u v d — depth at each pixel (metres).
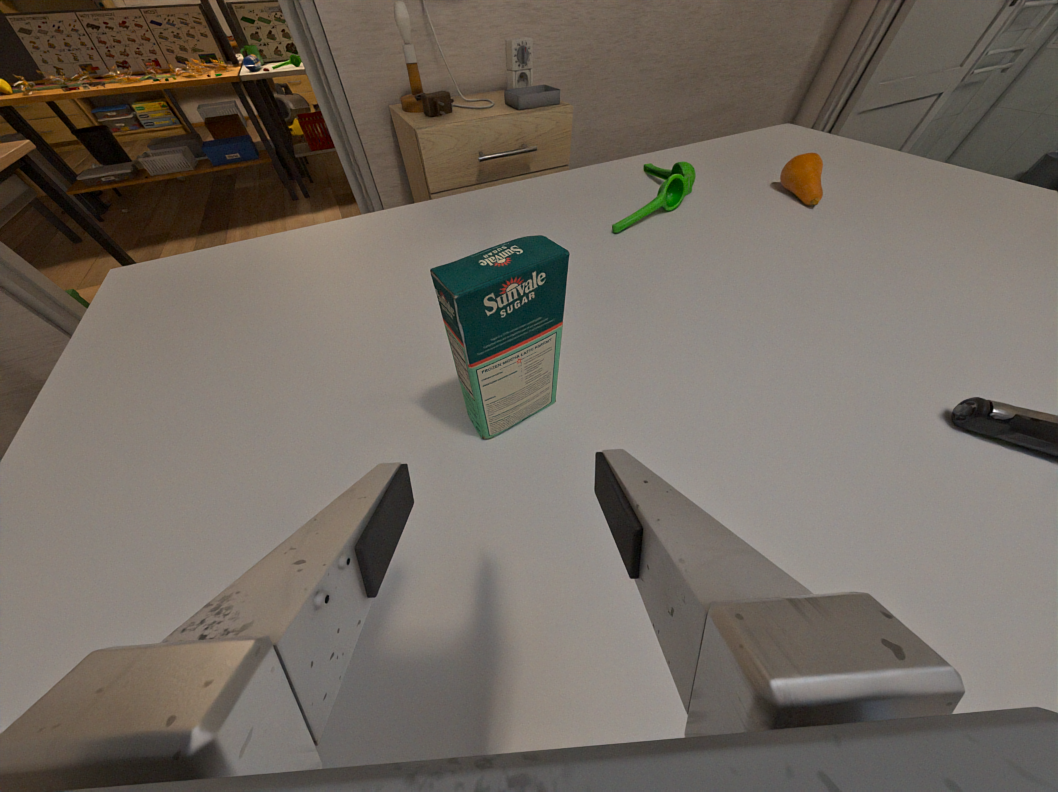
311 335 0.446
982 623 0.233
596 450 0.326
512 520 0.286
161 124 3.913
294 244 0.607
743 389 0.369
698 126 1.471
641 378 0.383
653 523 0.065
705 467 0.312
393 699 0.216
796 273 0.507
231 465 0.326
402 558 0.269
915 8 1.341
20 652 0.237
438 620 0.242
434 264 0.551
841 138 0.904
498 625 0.239
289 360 0.417
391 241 0.604
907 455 0.314
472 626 0.239
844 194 0.680
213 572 0.266
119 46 2.129
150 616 0.248
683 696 0.055
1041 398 0.351
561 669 0.223
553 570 0.261
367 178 1.077
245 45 2.333
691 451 0.323
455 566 0.264
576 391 0.373
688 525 0.064
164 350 0.435
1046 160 2.222
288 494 0.306
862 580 0.251
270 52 2.388
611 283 0.503
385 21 0.853
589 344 0.421
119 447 0.343
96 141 2.449
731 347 0.411
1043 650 0.223
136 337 0.453
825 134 0.929
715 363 0.395
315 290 0.512
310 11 0.798
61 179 2.466
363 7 0.821
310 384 0.390
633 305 0.468
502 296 0.220
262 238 0.625
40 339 0.982
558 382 0.382
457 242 0.595
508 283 0.215
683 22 1.159
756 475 0.306
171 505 0.302
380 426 0.351
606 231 0.607
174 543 0.281
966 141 2.584
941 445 0.320
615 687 0.217
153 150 2.520
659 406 0.357
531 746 0.201
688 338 0.423
